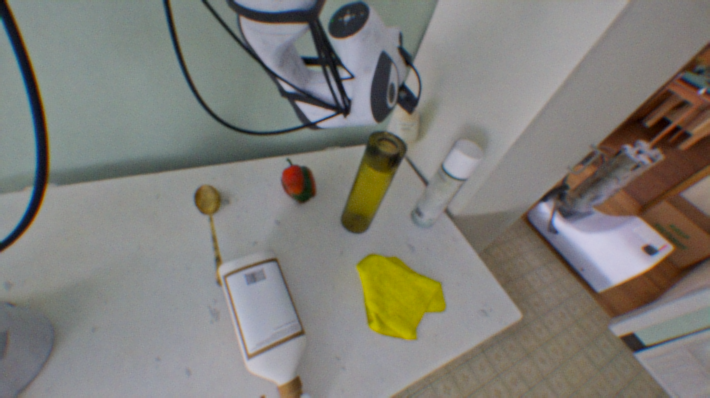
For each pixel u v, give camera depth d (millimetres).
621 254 1781
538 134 677
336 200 766
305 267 631
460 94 747
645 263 1717
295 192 685
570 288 1931
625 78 653
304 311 574
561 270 2011
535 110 600
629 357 1715
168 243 593
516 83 622
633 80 679
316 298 596
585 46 509
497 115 673
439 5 748
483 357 1509
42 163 199
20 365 407
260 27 333
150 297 526
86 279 519
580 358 1636
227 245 620
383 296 614
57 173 675
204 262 587
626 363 1686
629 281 2102
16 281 493
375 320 582
